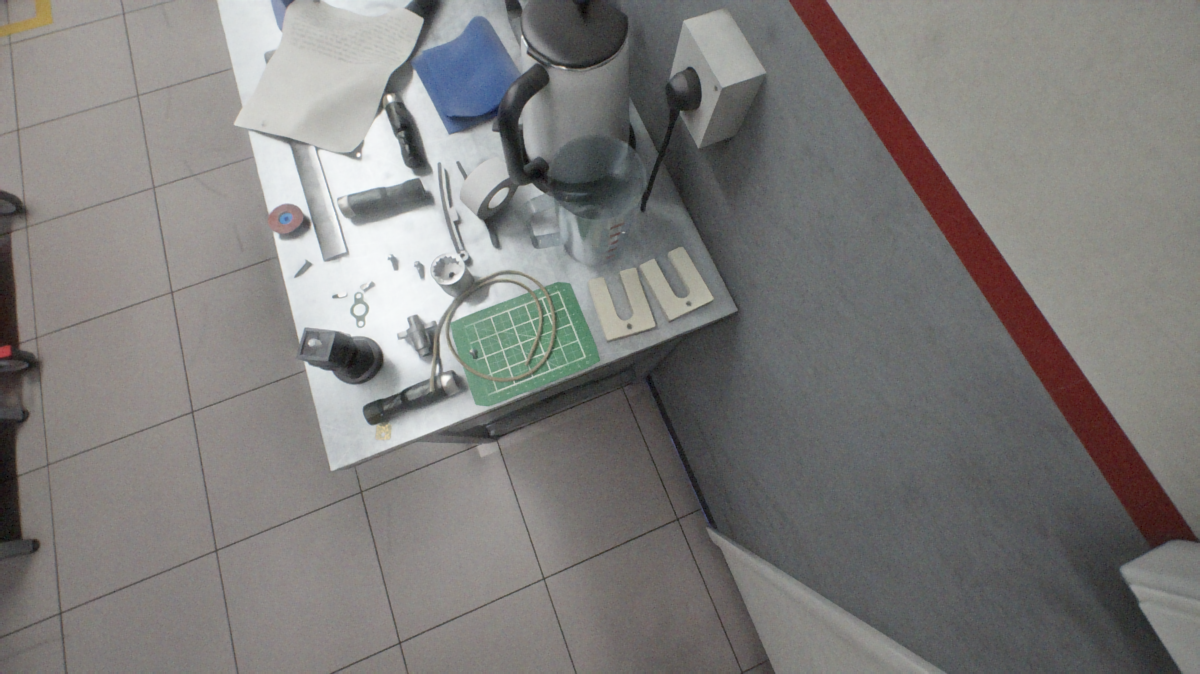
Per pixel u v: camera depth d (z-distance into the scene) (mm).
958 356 321
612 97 515
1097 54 198
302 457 1397
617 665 1264
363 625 1280
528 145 614
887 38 286
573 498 1378
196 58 1789
